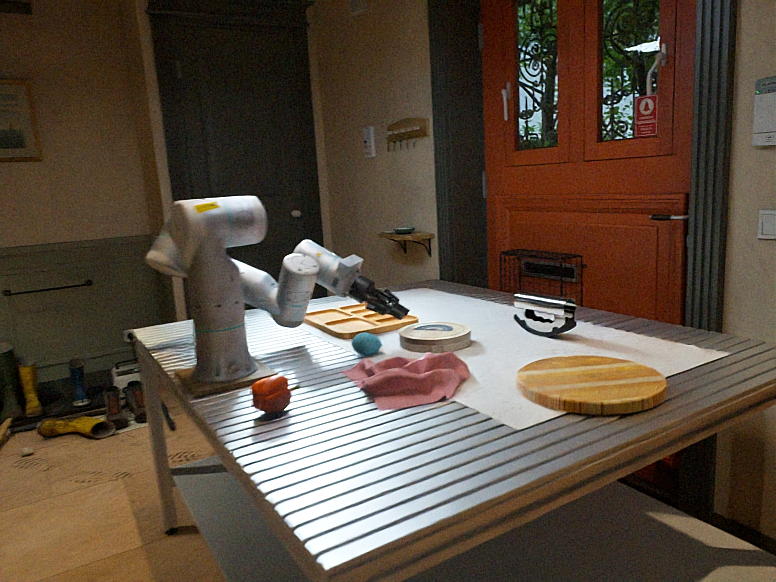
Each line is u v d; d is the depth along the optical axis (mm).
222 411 1232
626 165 2174
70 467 2737
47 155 3525
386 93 3173
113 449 2904
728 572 1441
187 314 3561
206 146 3529
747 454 1770
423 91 2888
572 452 978
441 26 2664
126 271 3836
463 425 1093
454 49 2701
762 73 1583
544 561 1522
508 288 2826
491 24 2661
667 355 1417
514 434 1043
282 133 3753
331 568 711
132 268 3853
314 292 4004
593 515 1711
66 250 3634
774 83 1540
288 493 888
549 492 913
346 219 3791
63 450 2927
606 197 2244
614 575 1455
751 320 1702
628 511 1721
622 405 1090
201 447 2868
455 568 1515
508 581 1455
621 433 1022
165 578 1908
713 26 1653
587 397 1120
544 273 2608
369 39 3240
